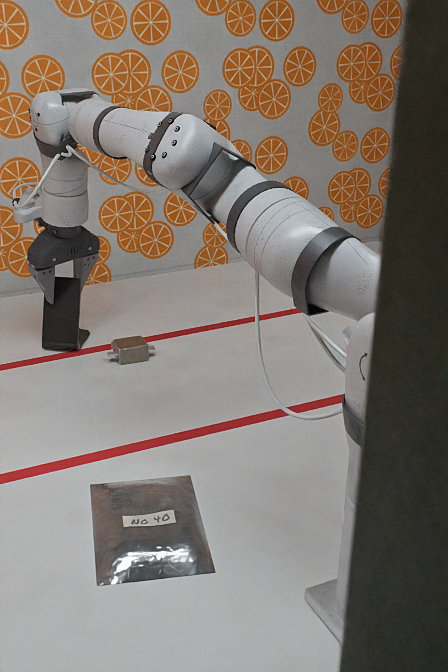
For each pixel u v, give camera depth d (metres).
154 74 1.584
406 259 0.097
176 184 0.972
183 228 1.740
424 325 0.096
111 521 0.977
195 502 1.012
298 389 1.292
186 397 1.263
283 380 1.319
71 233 1.314
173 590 0.876
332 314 1.569
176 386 1.295
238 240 0.872
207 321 1.530
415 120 0.091
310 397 1.269
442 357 0.094
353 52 1.761
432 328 0.095
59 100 1.182
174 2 1.548
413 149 0.092
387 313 0.102
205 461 1.102
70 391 1.275
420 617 0.107
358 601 0.121
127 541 0.944
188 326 1.508
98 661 0.786
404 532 0.107
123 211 1.664
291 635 0.820
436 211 0.090
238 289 1.681
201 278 1.736
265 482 1.060
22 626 0.826
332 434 1.170
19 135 1.514
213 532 0.966
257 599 0.865
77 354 1.394
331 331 1.497
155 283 1.705
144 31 1.544
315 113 1.776
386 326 0.102
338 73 1.764
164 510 0.998
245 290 1.677
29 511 0.997
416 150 0.092
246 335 1.475
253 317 1.550
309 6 1.674
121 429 1.174
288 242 0.811
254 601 0.863
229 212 0.889
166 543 0.942
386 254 0.100
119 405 1.237
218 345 1.435
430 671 0.107
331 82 1.765
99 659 0.788
